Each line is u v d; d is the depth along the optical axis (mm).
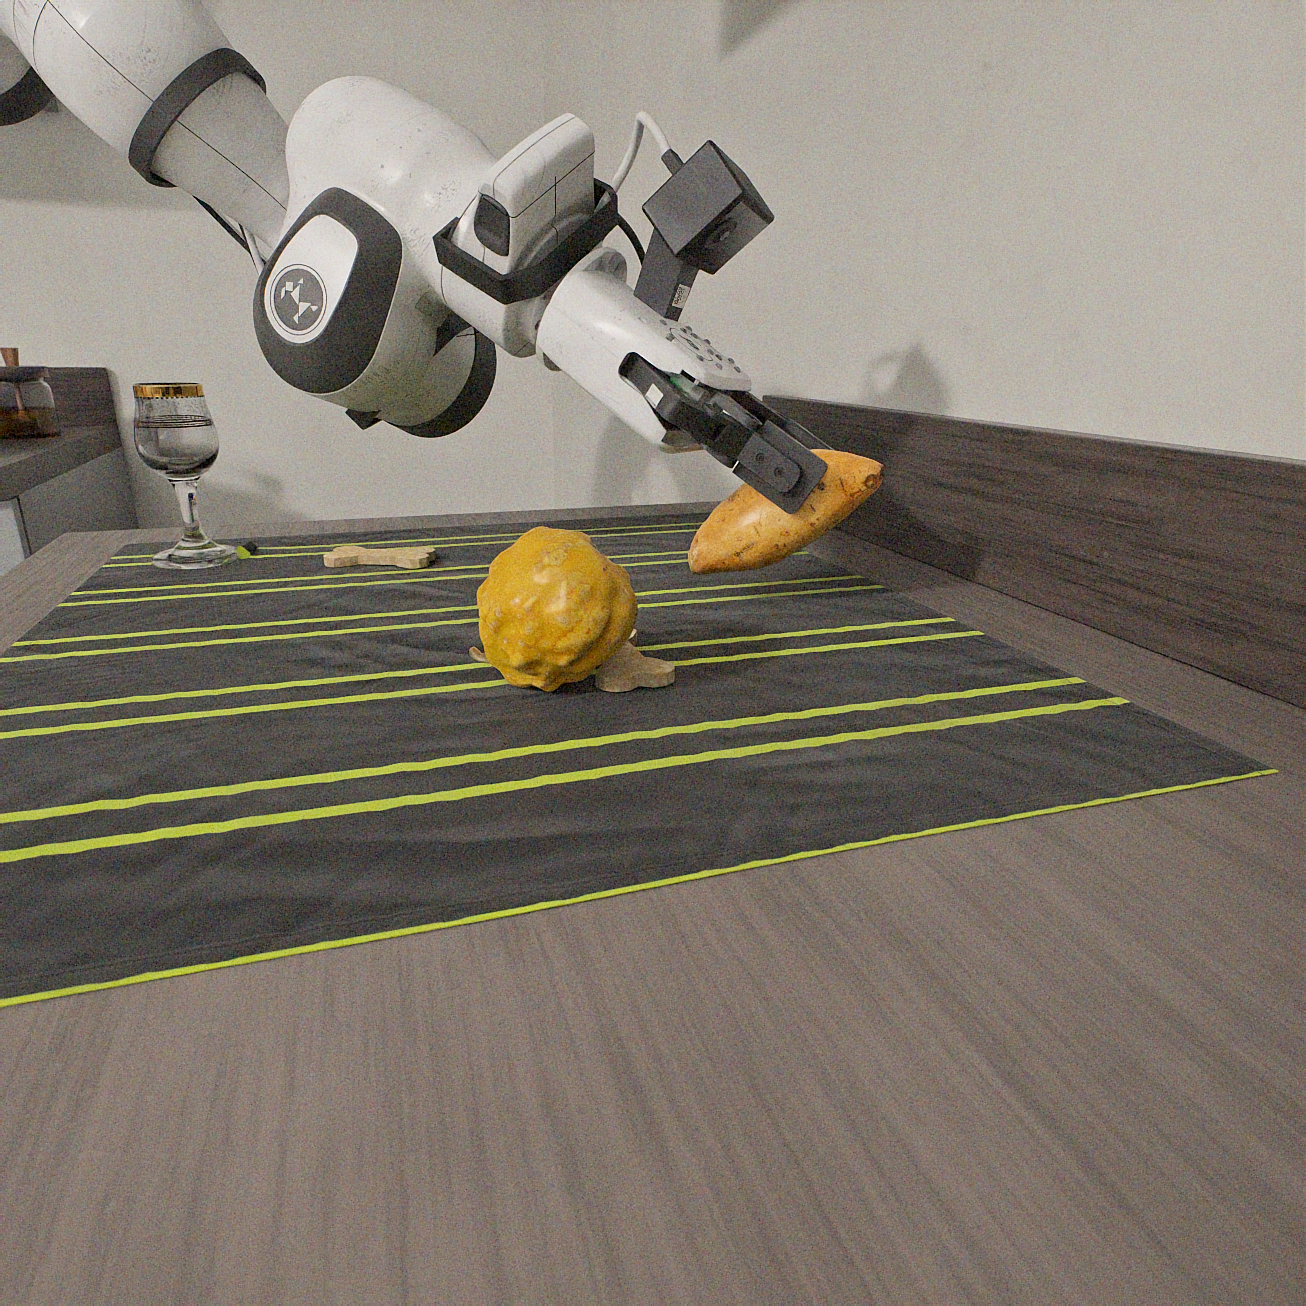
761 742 331
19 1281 140
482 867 251
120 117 526
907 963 214
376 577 558
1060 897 241
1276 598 373
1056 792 296
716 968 212
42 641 434
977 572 556
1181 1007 201
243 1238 147
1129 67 437
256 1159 161
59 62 508
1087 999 203
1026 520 510
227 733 334
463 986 205
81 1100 174
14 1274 141
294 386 507
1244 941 224
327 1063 183
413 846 261
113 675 391
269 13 1445
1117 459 445
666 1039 190
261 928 224
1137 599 441
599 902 237
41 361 1501
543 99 1610
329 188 479
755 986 206
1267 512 373
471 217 440
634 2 1104
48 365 1506
